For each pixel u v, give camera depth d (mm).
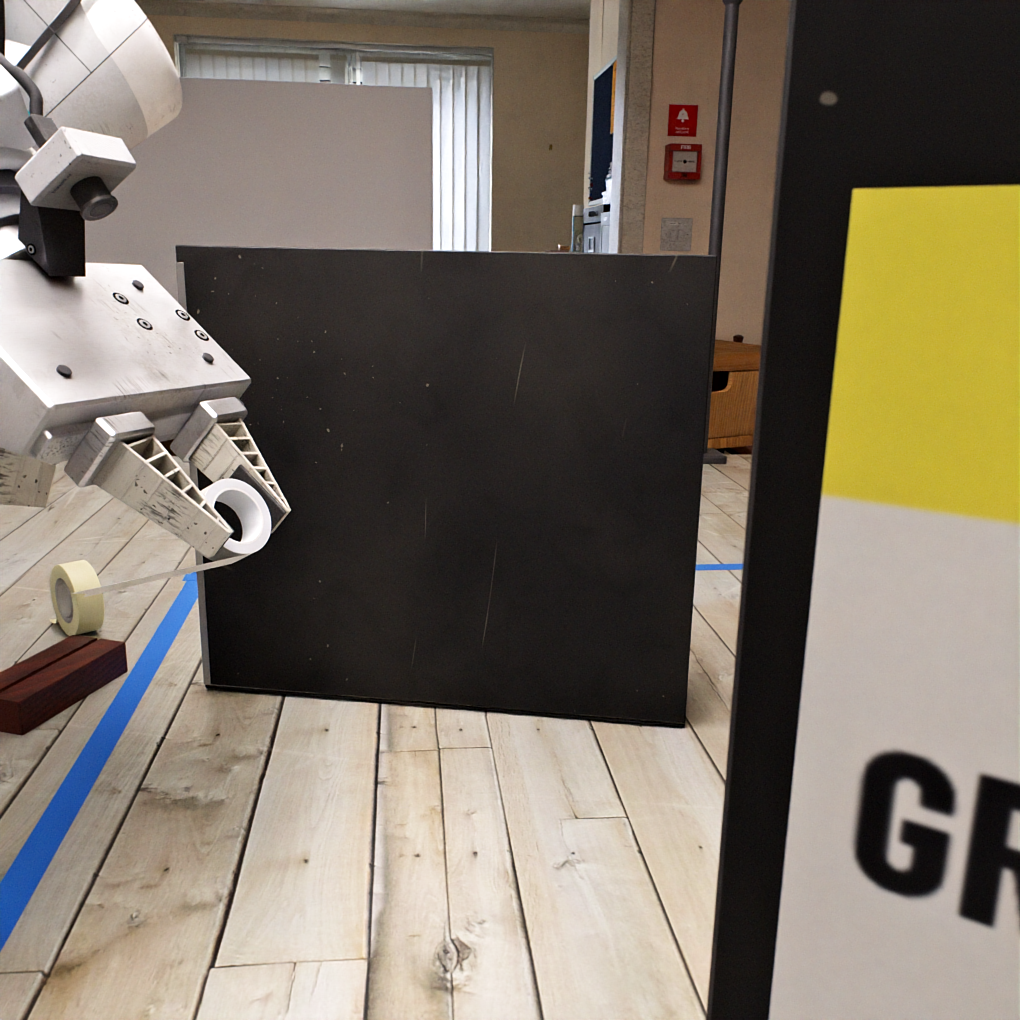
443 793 541
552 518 596
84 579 732
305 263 579
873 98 70
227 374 493
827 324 75
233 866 474
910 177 69
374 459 603
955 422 71
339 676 643
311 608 634
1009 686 72
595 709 623
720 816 524
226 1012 384
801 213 74
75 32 553
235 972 405
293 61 6038
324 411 600
